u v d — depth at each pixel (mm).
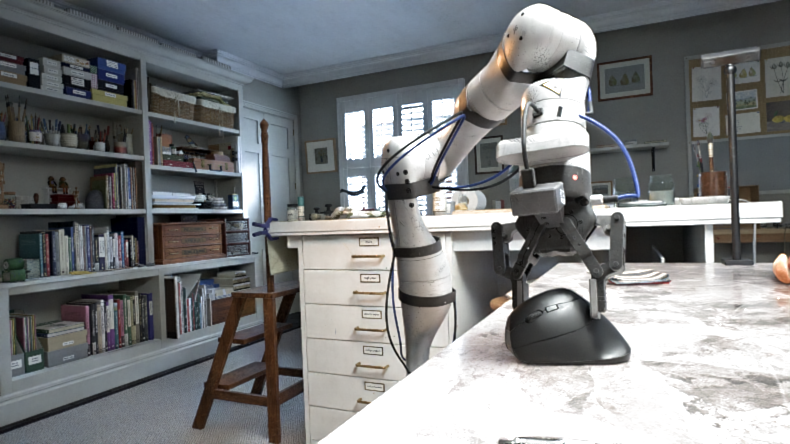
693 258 1705
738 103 3734
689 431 331
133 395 2797
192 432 2260
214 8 3405
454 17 3718
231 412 2484
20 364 2596
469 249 1739
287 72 4908
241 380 2313
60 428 2366
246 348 3766
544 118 545
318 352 1983
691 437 322
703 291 881
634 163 4046
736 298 802
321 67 4790
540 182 526
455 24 3853
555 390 417
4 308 2476
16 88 2651
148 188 3355
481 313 2067
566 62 569
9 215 2767
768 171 3666
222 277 4039
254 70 4665
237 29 3785
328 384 1967
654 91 3976
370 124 4984
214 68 3856
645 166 4014
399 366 1837
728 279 1015
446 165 836
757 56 1237
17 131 2674
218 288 3911
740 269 1168
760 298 794
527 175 475
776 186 3648
